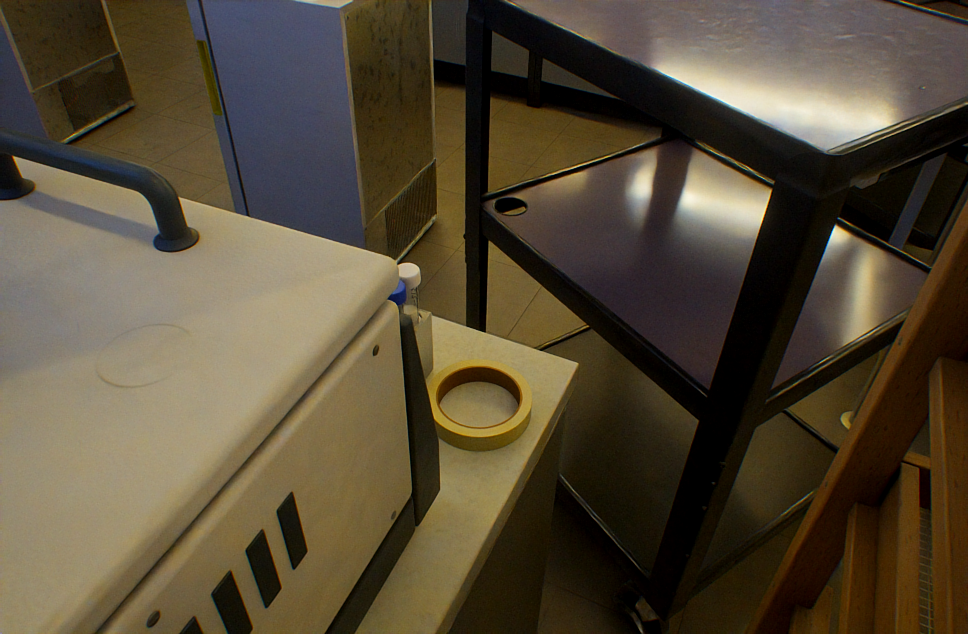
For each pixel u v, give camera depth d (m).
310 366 0.320
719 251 1.262
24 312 0.334
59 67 2.764
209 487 0.274
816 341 1.085
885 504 0.538
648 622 1.388
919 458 0.539
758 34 0.993
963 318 0.438
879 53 0.950
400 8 1.911
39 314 0.333
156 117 3.116
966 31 1.033
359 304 0.350
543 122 3.192
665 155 1.536
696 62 0.903
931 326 0.450
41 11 2.641
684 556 1.156
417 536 0.545
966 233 0.410
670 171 1.481
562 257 1.232
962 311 0.436
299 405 0.330
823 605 0.656
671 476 1.471
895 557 0.477
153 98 3.264
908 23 1.053
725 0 1.111
